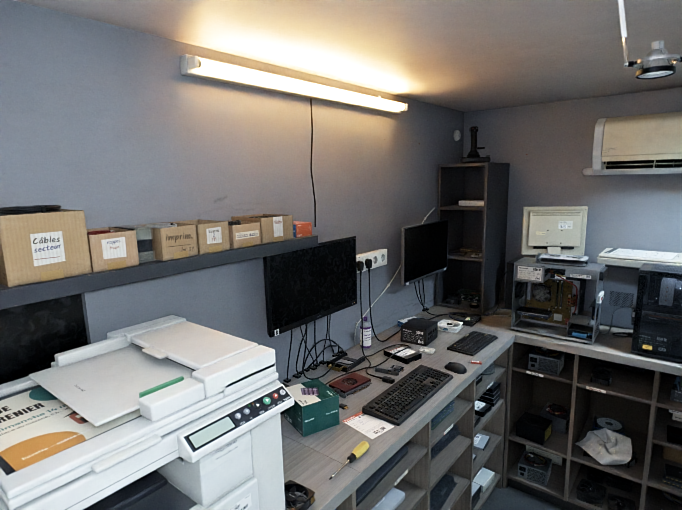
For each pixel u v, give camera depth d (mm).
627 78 2021
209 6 1078
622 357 2027
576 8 1146
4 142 1029
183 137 1382
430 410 1591
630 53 1594
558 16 1201
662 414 2249
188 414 837
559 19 1225
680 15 1215
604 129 2307
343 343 2149
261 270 1689
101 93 1183
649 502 2289
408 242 2351
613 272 2357
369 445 1390
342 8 1110
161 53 1301
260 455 991
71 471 679
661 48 715
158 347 1020
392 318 2491
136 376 933
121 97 1224
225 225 1315
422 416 1551
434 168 2712
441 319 2593
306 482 1227
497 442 2427
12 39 1022
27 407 875
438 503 1949
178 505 890
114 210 1239
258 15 1145
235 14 1134
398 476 1549
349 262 1959
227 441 846
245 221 1462
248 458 964
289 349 1853
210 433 833
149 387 881
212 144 1466
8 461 705
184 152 1390
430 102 2559
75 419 826
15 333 999
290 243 1515
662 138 2158
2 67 1013
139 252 1143
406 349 2087
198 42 1356
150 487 924
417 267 2457
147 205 1312
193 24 1200
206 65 1340
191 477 893
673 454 2218
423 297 2763
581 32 1343
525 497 2469
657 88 2283
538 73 1880
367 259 2158
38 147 1083
